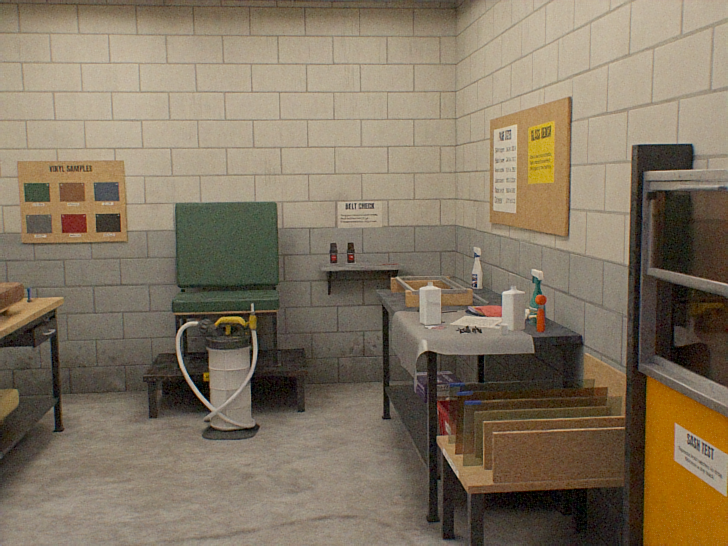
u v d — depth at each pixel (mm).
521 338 3687
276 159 6157
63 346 6155
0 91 5908
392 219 6296
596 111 3512
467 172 5926
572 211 3825
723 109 2525
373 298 6353
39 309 4726
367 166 6232
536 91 4311
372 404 5775
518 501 4010
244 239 5938
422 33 6160
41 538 3679
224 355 5008
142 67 5985
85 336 6164
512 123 4688
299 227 6234
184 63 6013
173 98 6032
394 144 6233
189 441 5008
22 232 6012
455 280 6404
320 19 6072
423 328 3922
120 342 6195
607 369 3370
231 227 5928
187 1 5964
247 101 6086
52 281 6094
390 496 4090
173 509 3971
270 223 5955
